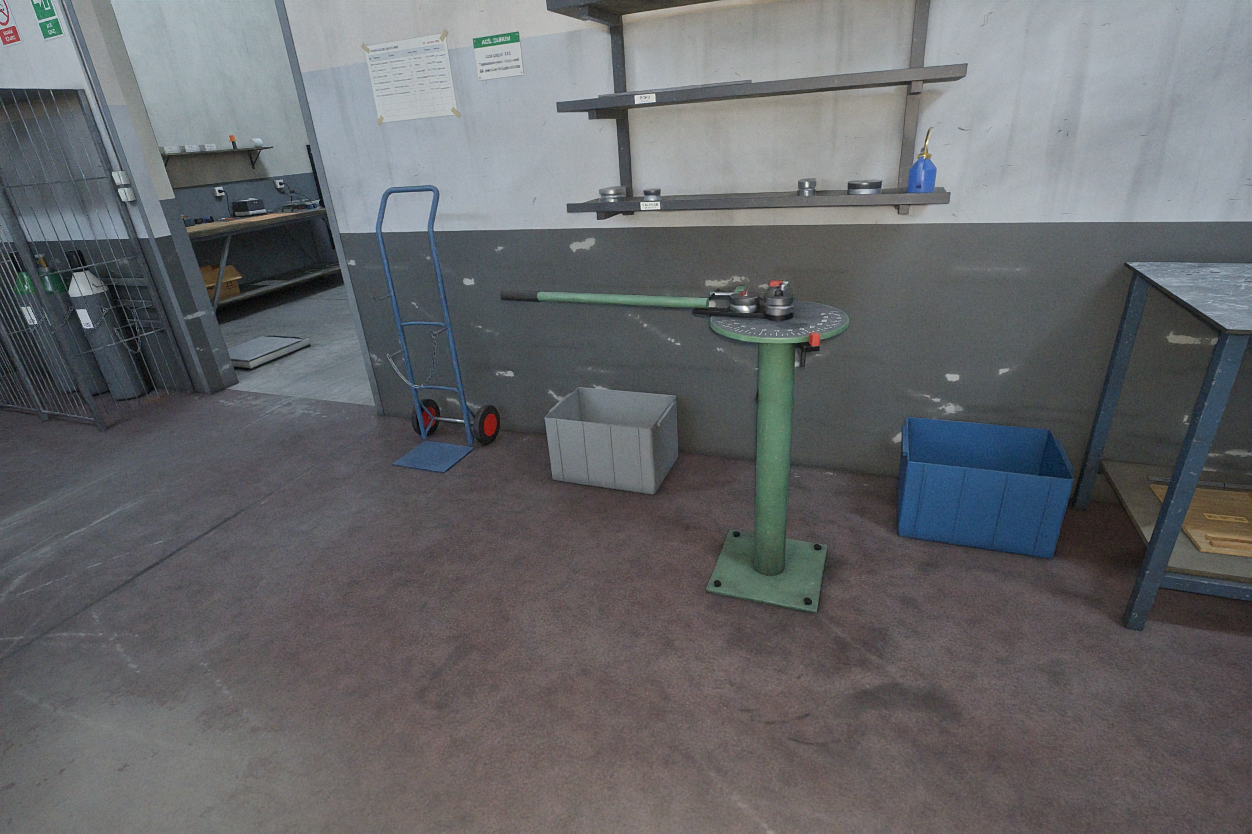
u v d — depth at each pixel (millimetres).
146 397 4041
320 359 4519
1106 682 1551
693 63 2162
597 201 2335
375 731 1580
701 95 1910
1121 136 1811
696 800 1360
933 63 1910
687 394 2709
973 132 1944
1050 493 1903
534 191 2584
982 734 1450
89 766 1533
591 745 1503
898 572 1990
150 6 5481
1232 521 1750
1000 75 1860
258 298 6709
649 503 2465
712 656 1731
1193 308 1472
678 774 1418
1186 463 1482
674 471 2681
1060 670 1597
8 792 1478
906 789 1346
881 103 2005
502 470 2797
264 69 6566
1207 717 1439
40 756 1568
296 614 2009
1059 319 2067
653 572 2079
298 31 2684
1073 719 1465
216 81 6106
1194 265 1825
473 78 2480
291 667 1799
